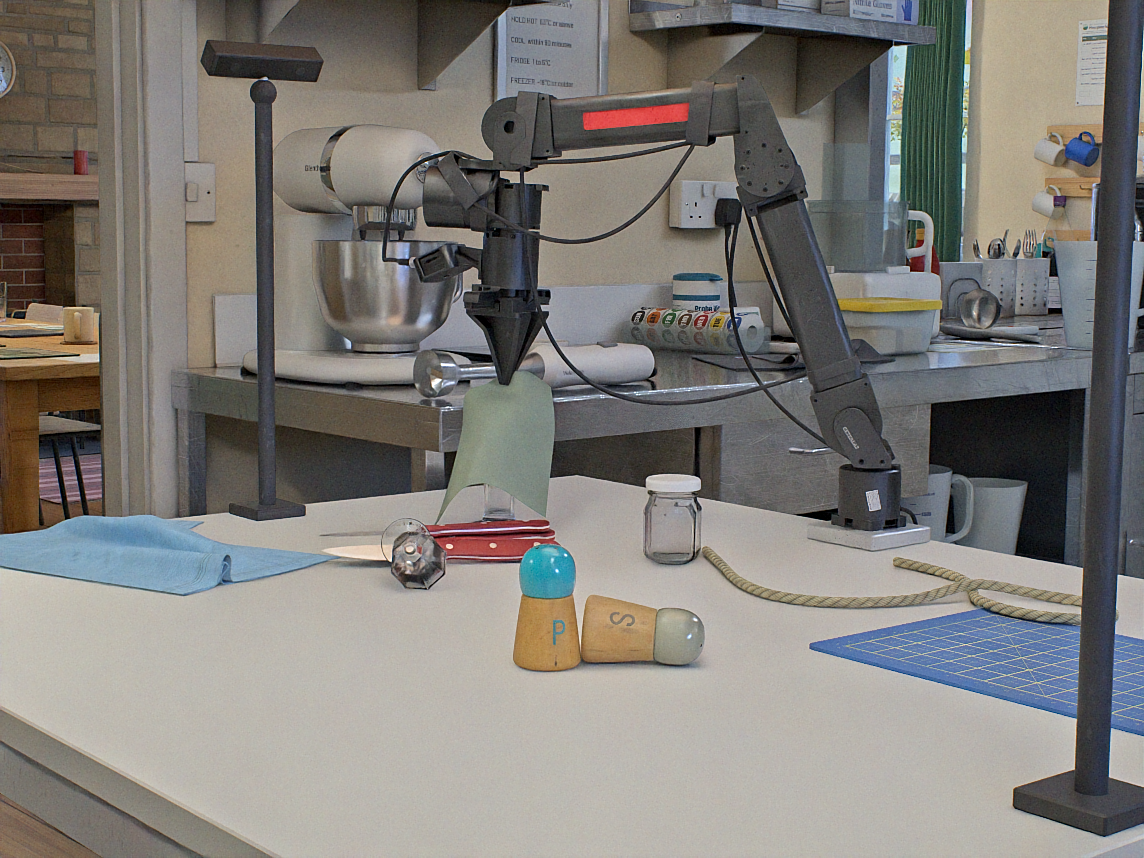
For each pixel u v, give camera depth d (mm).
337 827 957
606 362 2432
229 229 2699
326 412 2351
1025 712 1194
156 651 1333
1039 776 1057
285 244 2583
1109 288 954
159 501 2648
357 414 2300
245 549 1724
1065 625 1436
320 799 1002
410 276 2407
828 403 1776
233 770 1052
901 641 1376
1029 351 3182
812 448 2654
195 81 2621
